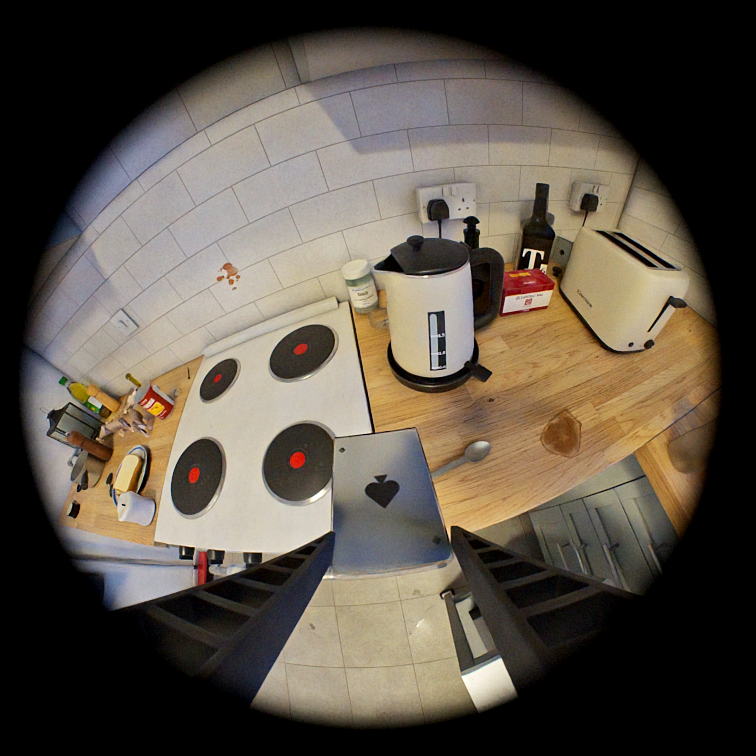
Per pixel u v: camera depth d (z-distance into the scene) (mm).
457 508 278
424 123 309
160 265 427
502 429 328
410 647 623
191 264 456
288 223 450
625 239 291
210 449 423
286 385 493
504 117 287
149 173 263
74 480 383
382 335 520
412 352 357
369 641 670
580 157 331
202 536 311
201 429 476
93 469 443
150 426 542
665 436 215
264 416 454
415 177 406
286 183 378
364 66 210
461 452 326
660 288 203
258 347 612
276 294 589
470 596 594
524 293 420
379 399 419
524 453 296
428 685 491
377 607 775
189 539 309
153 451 474
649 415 246
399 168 388
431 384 390
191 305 543
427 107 282
